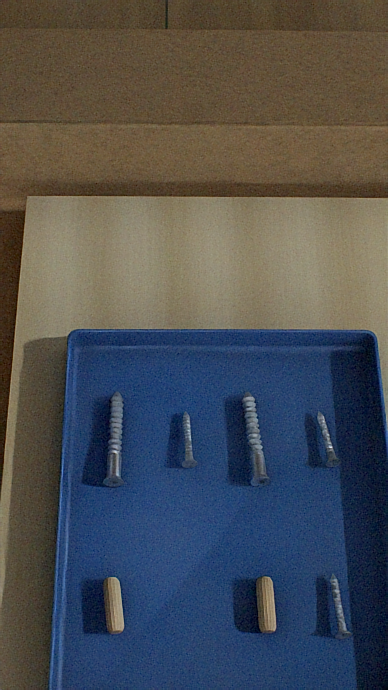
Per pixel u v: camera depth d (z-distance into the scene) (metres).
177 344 0.556
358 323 0.571
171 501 0.515
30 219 0.601
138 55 0.669
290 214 0.607
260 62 0.663
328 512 0.514
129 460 0.525
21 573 0.497
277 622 0.486
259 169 0.616
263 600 0.481
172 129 0.586
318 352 0.559
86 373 0.549
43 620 0.486
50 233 0.596
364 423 0.539
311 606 0.490
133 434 0.532
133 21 0.725
